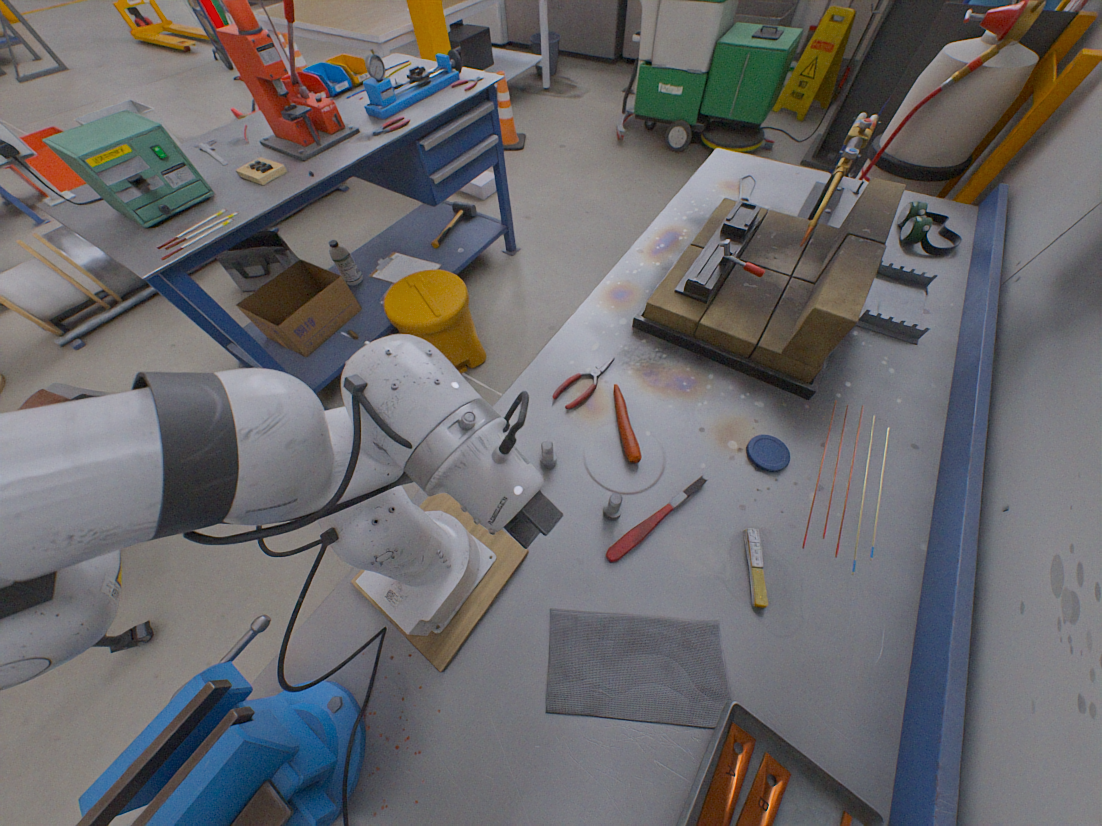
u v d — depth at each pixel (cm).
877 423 69.3
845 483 63.6
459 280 165.0
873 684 49.2
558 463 67.5
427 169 160.7
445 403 25.0
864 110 259.9
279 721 43.1
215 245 113.6
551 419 72.5
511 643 53.1
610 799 44.5
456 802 44.8
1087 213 68.9
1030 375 61.8
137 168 114.2
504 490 24.2
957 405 68.1
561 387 74.9
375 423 25.0
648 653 51.7
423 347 27.1
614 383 76.4
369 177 186.2
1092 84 89.7
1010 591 47.2
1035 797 35.7
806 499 62.4
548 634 53.5
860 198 79.5
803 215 103.3
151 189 120.0
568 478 65.9
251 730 37.2
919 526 59.4
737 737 46.2
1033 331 66.2
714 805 43.3
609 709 48.7
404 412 24.4
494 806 44.5
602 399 74.5
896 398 72.0
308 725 46.0
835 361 77.2
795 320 74.6
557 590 56.5
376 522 33.6
